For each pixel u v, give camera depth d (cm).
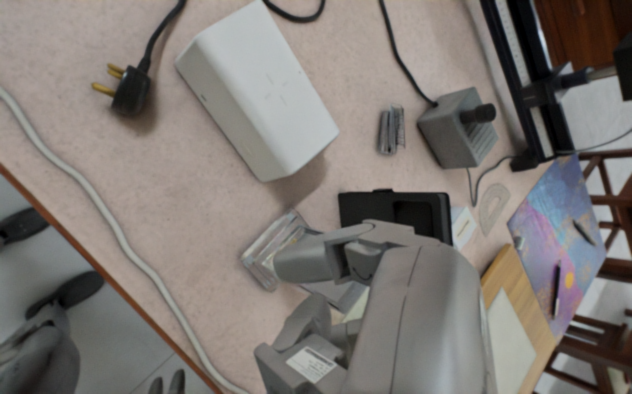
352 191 47.0
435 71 57.3
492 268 64.3
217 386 39.7
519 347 69.0
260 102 33.4
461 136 50.7
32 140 30.1
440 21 57.6
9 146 29.7
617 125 311.9
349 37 48.0
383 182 52.1
